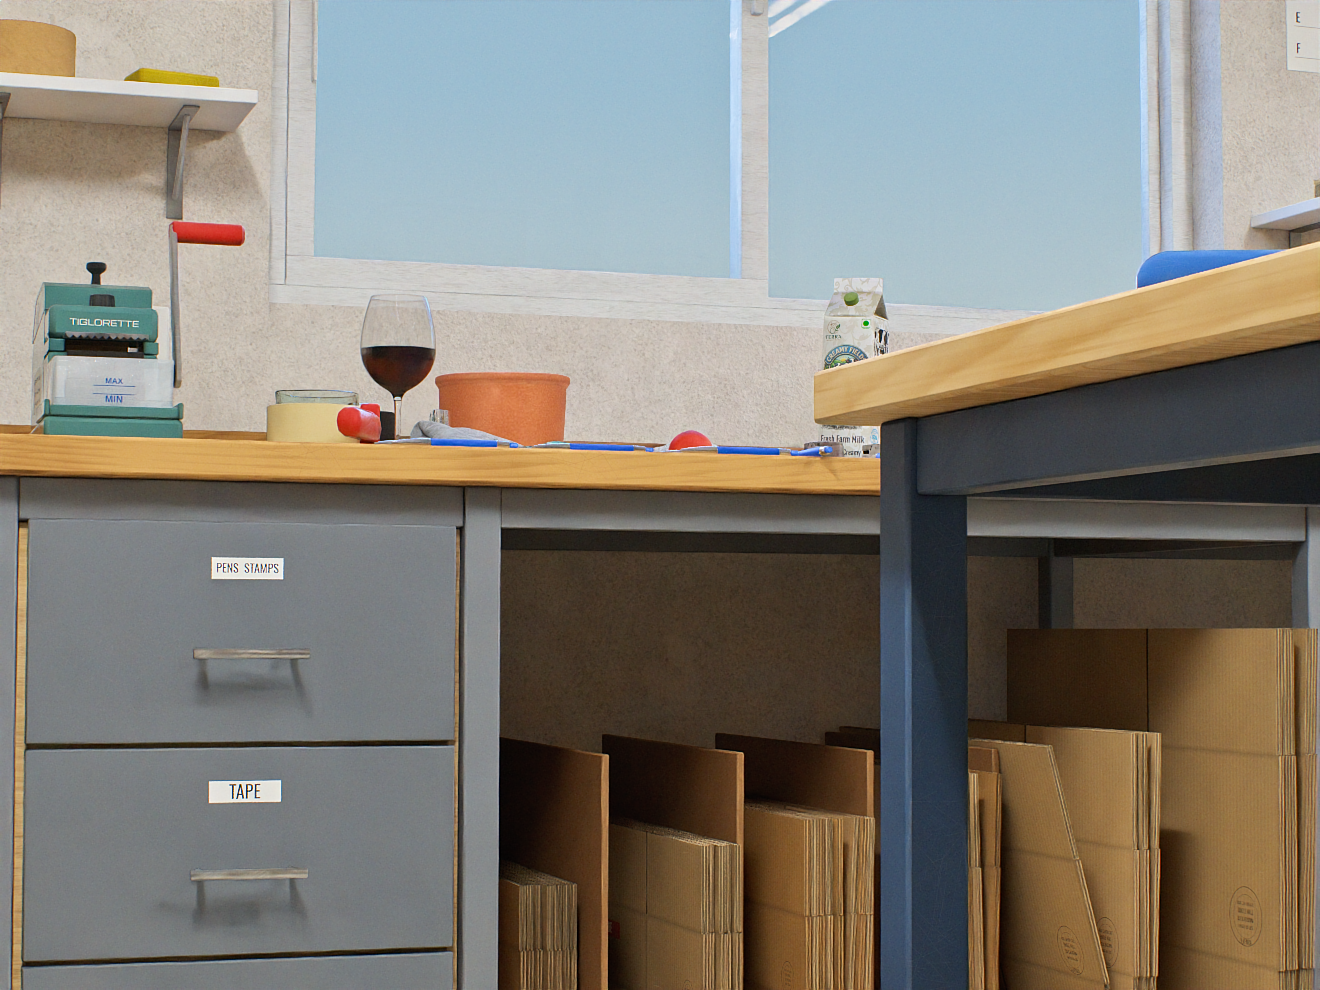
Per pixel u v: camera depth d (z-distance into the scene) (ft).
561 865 9.772
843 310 10.357
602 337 11.374
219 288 10.809
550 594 11.225
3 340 10.494
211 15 10.863
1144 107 12.890
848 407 4.627
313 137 11.302
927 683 4.596
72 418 8.615
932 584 4.611
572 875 9.626
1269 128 12.615
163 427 8.713
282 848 8.318
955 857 4.595
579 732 11.233
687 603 11.438
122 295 9.317
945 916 4.582
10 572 8.084
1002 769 9.853
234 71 10.883
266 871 8.178
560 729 11.205
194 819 8.228
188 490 8.309
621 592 11.336
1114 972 9.684
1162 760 10.300
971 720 10.991
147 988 8.146
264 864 8.296
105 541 8.183
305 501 8.437
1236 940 9.721
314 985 8.328
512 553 11.177
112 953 8.115
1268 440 3.476
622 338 11.406
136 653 8.196
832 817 9.594
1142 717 10.466
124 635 8.186
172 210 10.747
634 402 11.408
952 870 4.592
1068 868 9.508
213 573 8.293
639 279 11.781
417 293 11.403
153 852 8.178
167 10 10.801
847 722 11.666
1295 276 3.212
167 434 8.716
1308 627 9.702
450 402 10.366
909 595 4.596
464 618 8.585
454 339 11.144
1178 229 12.744
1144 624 12.216
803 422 11.678
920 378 4.323
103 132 10.681
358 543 8.462
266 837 8.303
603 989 9.245
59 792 8.089
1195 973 10.007
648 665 11.359
